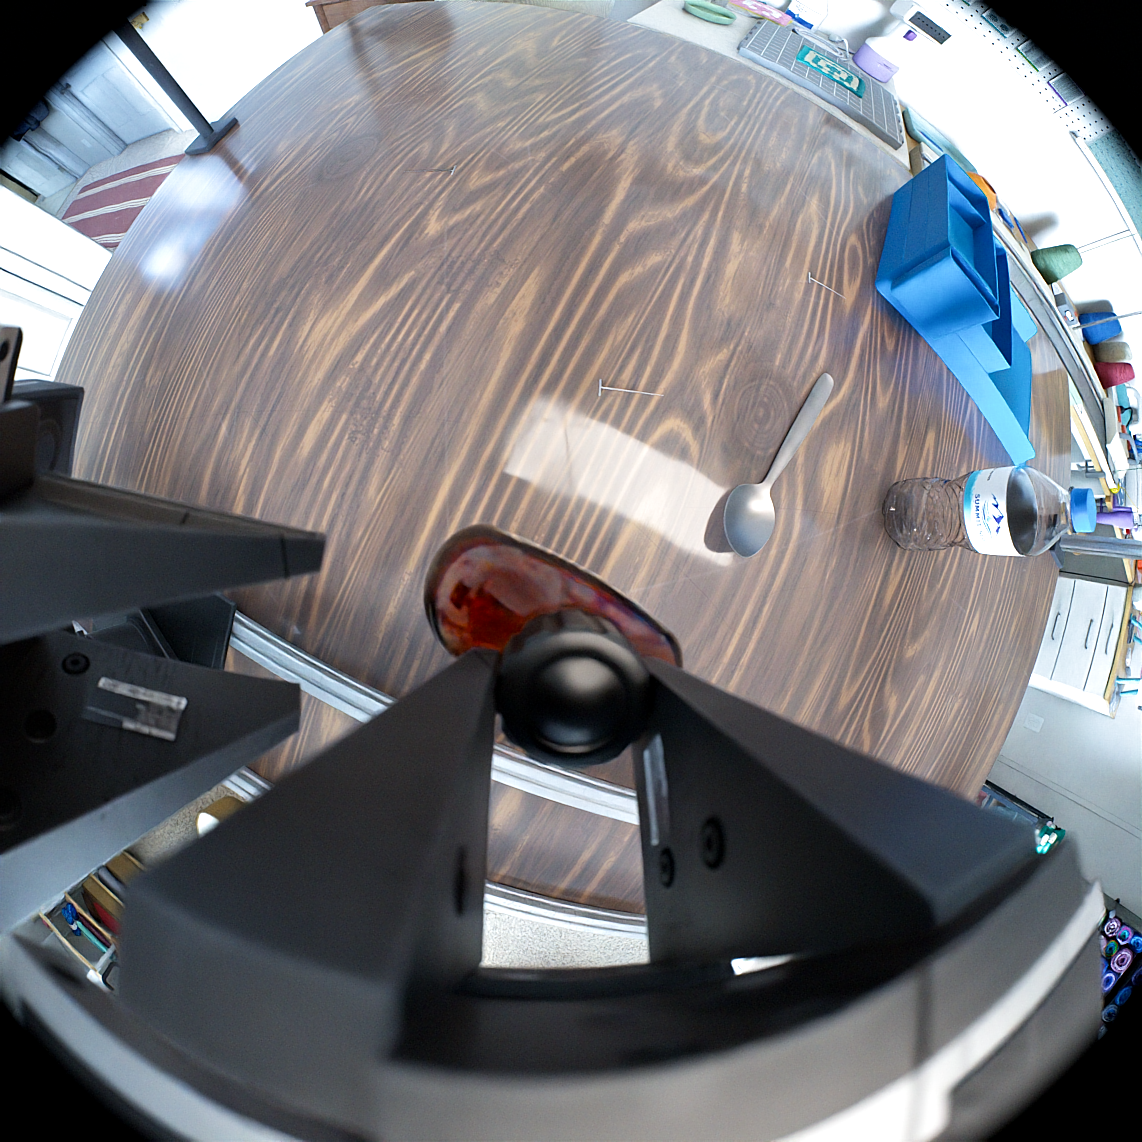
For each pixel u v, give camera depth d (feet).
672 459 0.965
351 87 0.719
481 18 0.689
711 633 1.014
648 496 0.969
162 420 0.831
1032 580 1.145
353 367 0.882
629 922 1.043
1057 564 1.154
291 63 0.622
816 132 0.873
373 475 0.914
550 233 0.882
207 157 0.684
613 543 0.973
